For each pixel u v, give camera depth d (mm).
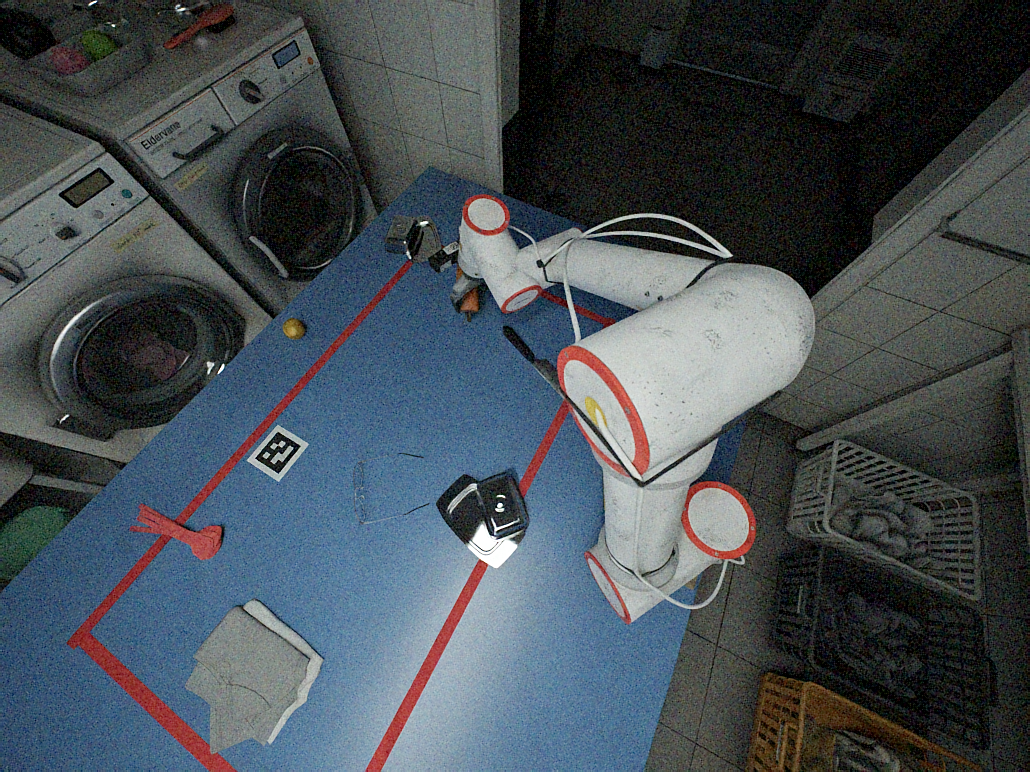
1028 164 719
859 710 1060
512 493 756
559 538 767
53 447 1323
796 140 2678
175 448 840
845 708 1182
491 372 934
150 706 638
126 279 877
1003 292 913
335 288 1045
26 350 783
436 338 976
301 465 826
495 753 619
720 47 2949
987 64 1663
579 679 664
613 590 541
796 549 1483
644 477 313
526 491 807
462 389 913
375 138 1432
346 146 1307
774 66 2897
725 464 838
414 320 1000
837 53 2476
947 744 1168
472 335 981
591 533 772
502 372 934
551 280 636
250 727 621
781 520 1531
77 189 752
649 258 440
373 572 735
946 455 1441
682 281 386
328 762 611
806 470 1535
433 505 793
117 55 821
